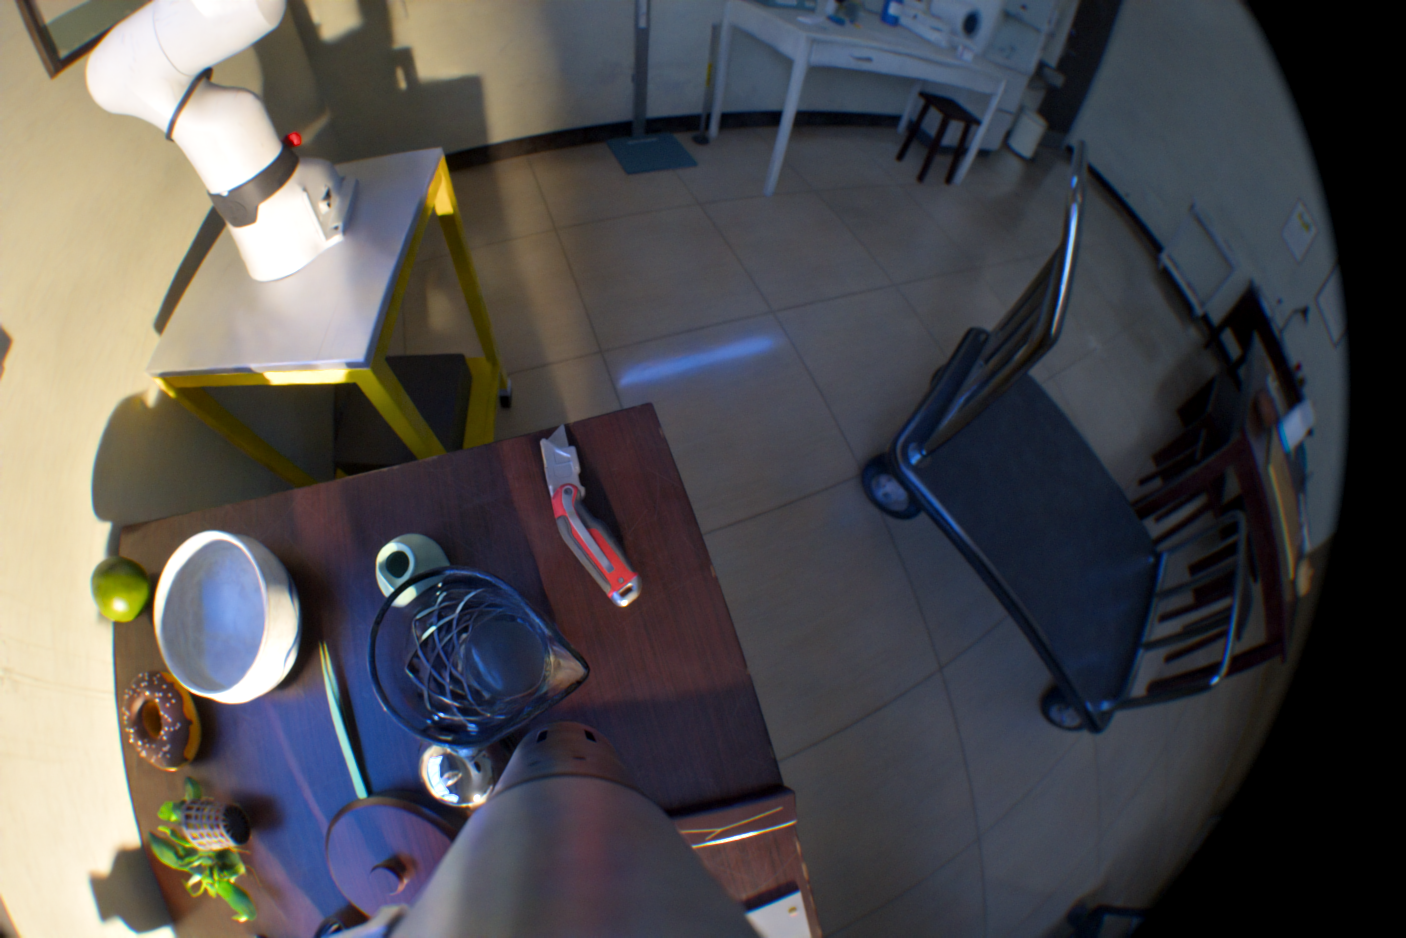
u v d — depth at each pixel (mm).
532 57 1617
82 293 387
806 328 1402
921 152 2055
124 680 291
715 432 1235
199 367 465
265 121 411
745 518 1104
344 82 1478
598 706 305
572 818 62
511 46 1556
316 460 1046
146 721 252
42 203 300
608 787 85
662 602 345
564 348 1410
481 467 416
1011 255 1591
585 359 1385
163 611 288
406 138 1780
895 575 977
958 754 682
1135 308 1399
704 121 1933
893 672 847
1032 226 1729
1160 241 1646
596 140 2026
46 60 236
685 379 1328
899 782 687
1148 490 894
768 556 1048
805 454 1180
